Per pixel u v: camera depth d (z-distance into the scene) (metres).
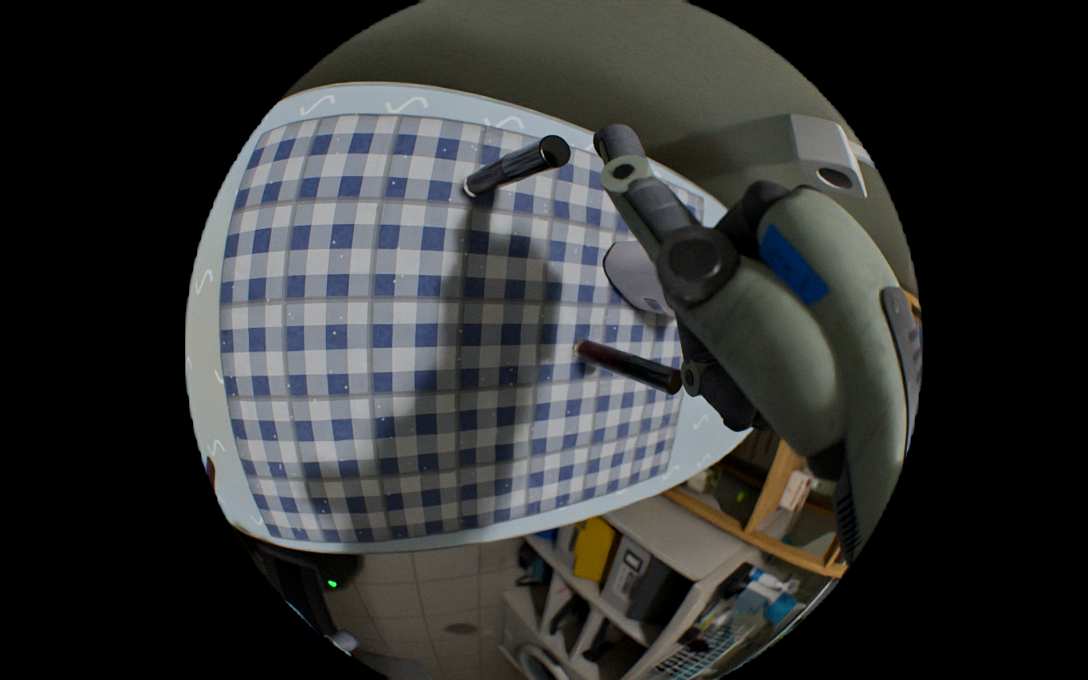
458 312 0.231
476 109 0.204
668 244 0.086
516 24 0.154
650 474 0.376
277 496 0.174
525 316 0.257
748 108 0.207
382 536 0.227
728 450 0.478
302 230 0.164
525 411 0.273
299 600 0.485
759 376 0.066
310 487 0.191
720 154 0.332
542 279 0.259
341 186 0.170
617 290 0.297
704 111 0.245
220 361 0.141
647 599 0.820
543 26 0.157
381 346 0.209
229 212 0.122
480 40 0.177
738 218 0.082
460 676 1.515
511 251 0.242
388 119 0.173
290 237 0.160
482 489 0.267
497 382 0.257
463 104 0.198
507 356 0.257
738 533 0.781
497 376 0.256
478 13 0.133
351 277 0.189
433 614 1.302
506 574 1.479
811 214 0.060
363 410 0.208
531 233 0.245
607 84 0.241
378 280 0.199
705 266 0.079
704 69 0.174
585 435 0.311
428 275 0.216
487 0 0.114
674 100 0.242
